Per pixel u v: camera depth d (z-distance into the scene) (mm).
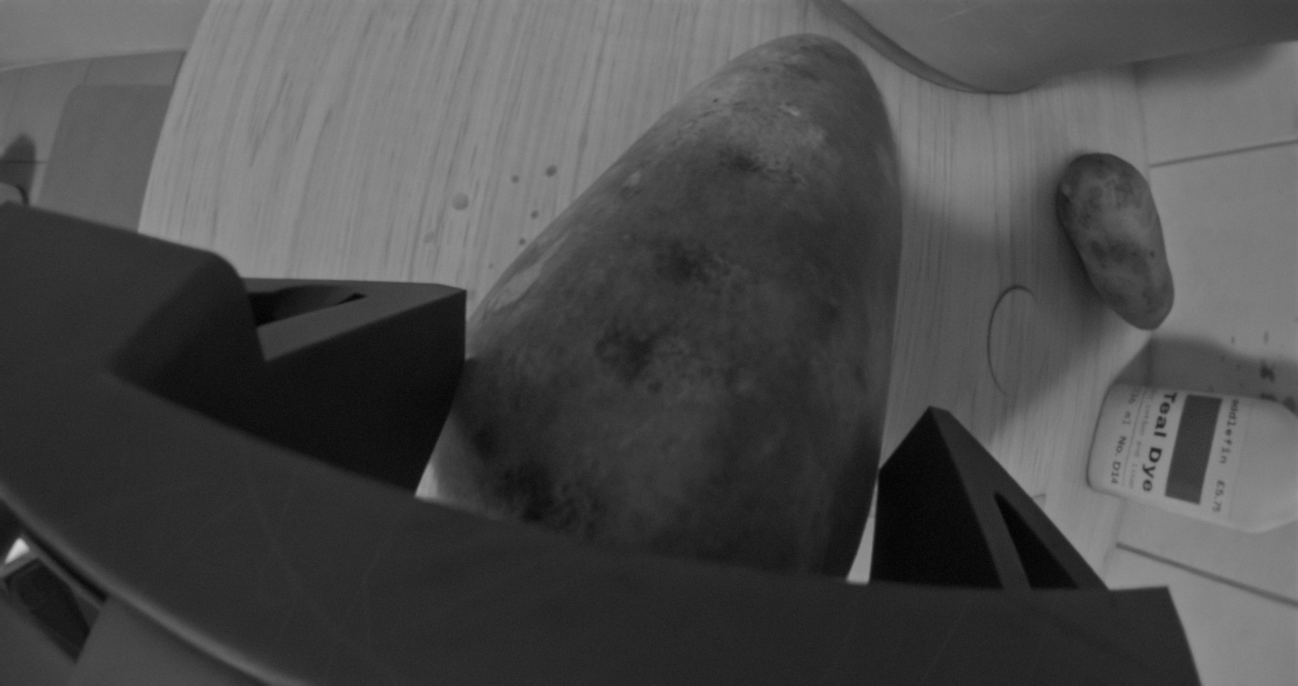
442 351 62
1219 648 138
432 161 130
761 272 69
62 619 196
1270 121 132
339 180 123
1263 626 114
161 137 106
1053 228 193
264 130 116
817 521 61
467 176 132
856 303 72
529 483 63
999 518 56
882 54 161
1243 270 165
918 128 169
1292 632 94
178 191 110
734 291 68
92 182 662
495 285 85
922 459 70
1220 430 137
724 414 61
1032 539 55
